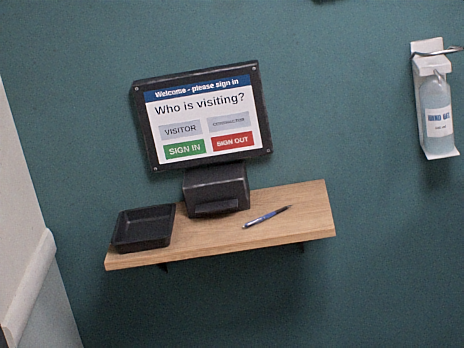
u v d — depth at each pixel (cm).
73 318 219.9
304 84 193.4
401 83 193.0
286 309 218.7
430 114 186.9
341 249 211.1
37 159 201.9
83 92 194.8
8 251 180.5
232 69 188.4
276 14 186.7
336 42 189.2
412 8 185.8
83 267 214.1
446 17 186.5
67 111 196.7
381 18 186.8
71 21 187.8
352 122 197.1
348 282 215.1
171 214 191.8
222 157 197.2
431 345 223.0
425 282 214.9
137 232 193.4
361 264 212.9
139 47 190.2
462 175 202.4
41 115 197.2
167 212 197.7
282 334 221.9
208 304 218.3
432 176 202.6
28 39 189.6
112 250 188.1
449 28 187.5
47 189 205.1
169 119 193.4
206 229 189.4
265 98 194.9
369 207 206.2
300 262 212.8
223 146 195.9
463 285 215.2
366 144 199.3
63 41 189.8
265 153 196.7
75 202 206.5
